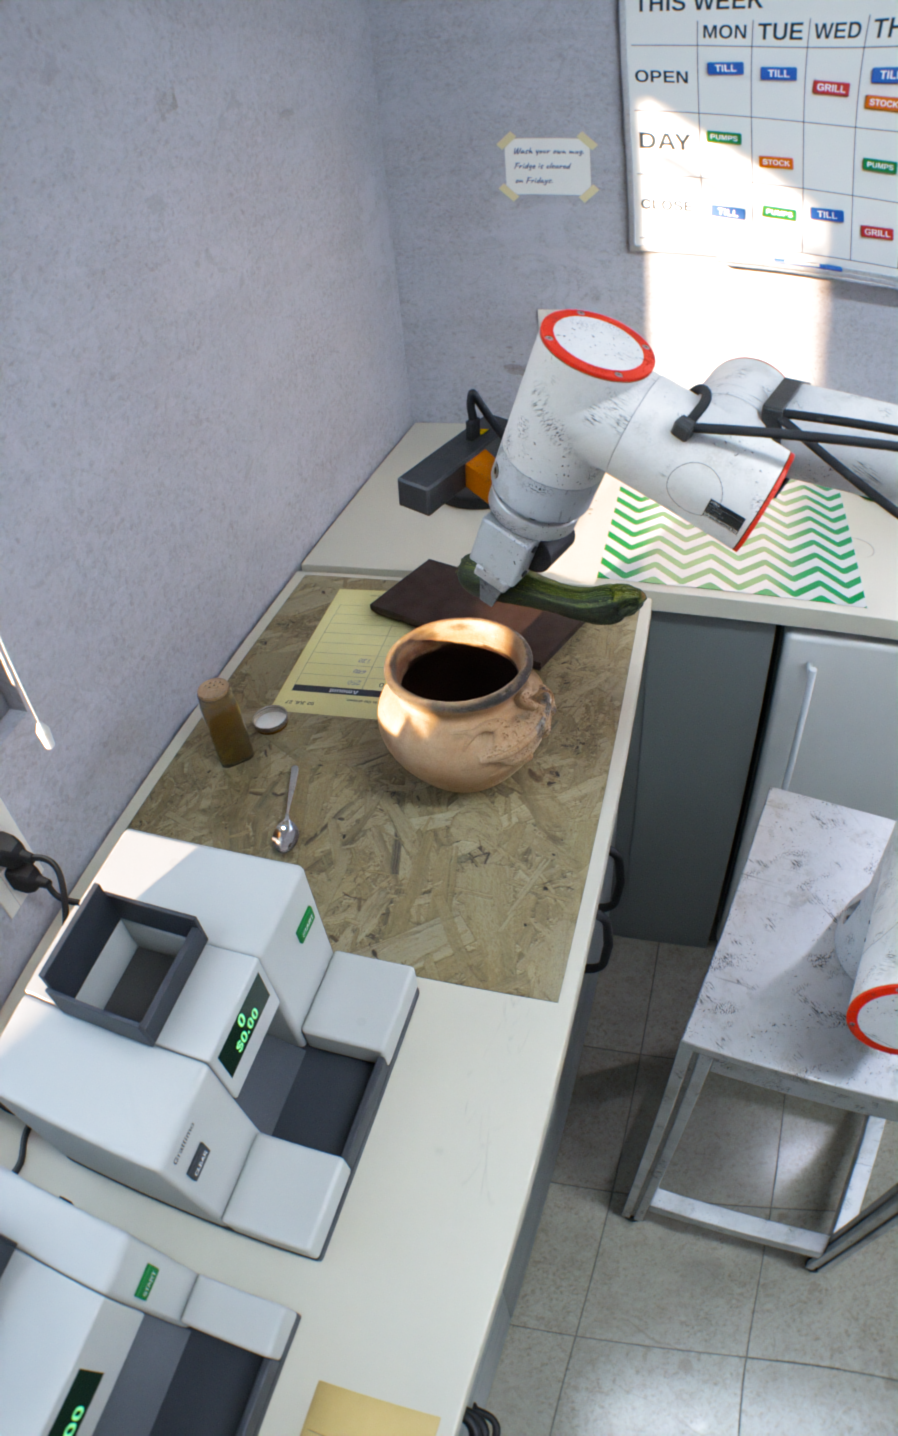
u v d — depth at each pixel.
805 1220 1.241
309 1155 0.573
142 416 0.881
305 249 1.167
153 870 0.646
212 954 0.582
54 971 0.529
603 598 0.652
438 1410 0.444
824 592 1.156
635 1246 1.261
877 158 1.102
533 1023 0.703
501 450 0.589
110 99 0.662
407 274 1.532
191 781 0.967
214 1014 0.543
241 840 0.891
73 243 0.689
